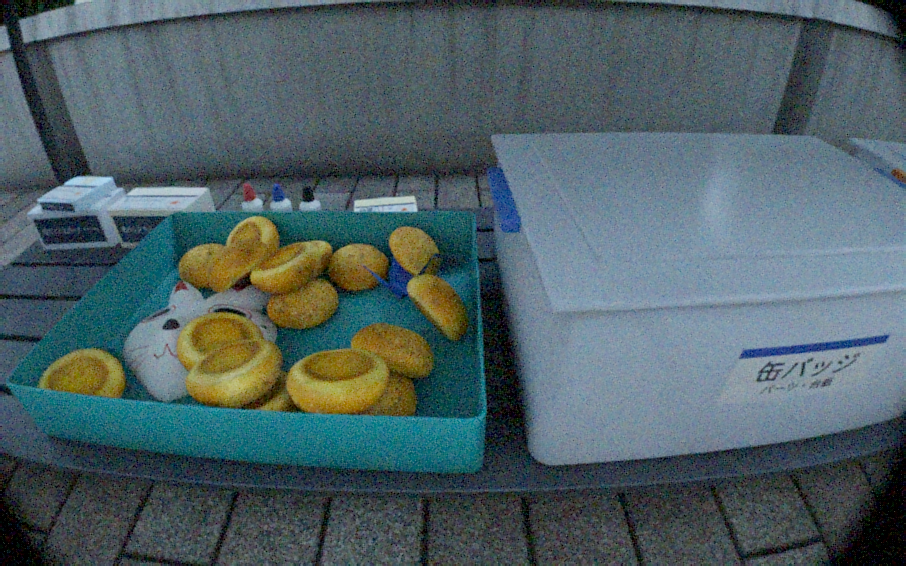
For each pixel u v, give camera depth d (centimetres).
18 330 46.7
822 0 91.0
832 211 30.8
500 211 32.6
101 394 35.6
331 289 48.5
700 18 90.6
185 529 40.0
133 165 110.3
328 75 98.7
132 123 104.1
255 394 31.9
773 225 29.2
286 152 108.7
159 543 38.5
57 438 34.8
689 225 29.3
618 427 30.6
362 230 56.3
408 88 100.2
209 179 112.6
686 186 34.6
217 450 33.0
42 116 63.4
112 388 36.4
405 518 41.6
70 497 41.5
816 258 26.5
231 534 39.8
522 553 38.5
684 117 102.9
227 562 37.5
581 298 23.9
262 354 33.1
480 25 92.8
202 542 39.0
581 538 39.3
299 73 98.4
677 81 98.3
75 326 39.8
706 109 101.6
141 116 103.2
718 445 32.7
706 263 26.4
